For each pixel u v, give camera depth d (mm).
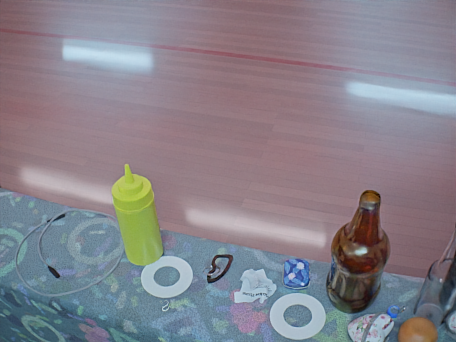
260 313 846
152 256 925
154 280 908
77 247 973
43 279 907
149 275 915
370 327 758
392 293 863
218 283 901
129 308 858
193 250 965
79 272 923
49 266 924
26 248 969
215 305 862
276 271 918
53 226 1018
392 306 830
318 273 910
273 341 799
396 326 806
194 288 893
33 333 1003
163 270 927
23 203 1073
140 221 875
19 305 943
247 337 808
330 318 830
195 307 859
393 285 877
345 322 821
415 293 858
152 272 920
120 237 994
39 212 1051
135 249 908
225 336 812
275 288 876
